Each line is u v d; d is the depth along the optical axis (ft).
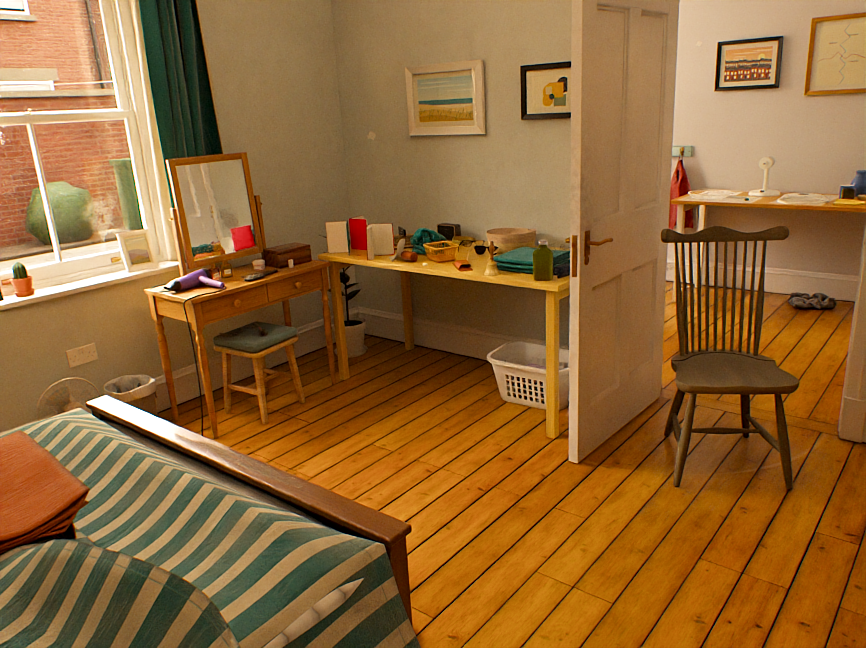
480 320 14.439
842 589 7.435
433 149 14.017
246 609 4.605
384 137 14.735
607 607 7.358
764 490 9.336
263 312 14.476
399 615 5.139
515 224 13.280
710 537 8.417
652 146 10.589
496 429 11.482
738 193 17.588
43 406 11.272
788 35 16.513
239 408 12.850
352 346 15.125
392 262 12.218
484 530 8.813
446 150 13.823
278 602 4.665
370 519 5.539
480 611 7.398
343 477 10.243
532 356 13.006
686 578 7.732
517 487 9.731
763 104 17.235
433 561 8.250
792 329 15.434
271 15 13.557
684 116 18.481
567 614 7.290
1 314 10.584
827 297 16.911
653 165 10.722
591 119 8.960
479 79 12.796
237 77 13.171
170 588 4.157
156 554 5.345
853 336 10.146
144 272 12.223
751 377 9.259
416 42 13.581
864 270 9.826
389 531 5.369
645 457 10.345
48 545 4.794
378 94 14.524
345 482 10.103
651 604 7.367
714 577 7.724
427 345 15.476
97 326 11.773
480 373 13.890
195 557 5.220
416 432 11.530
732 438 10.770
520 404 12.361
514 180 13.035
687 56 18.036
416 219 14.790
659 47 10.240
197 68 12.278
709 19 17.481
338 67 15.016
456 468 10.324
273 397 13.266
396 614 5.121
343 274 14.962
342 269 16.078
